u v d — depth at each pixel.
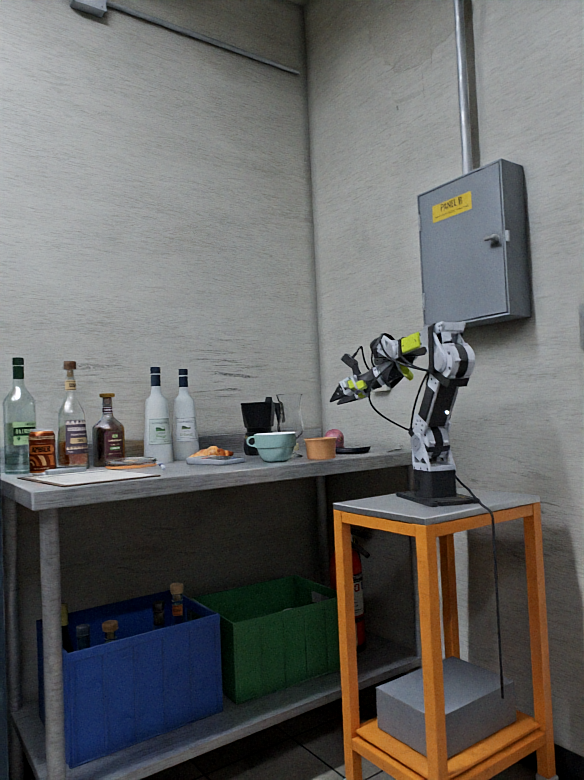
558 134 1.525
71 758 1.334
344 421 2.254
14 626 1.622
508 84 1.643
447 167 1.825
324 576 2.247
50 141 1.817
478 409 1.744
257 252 2.232
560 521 1.538
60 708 1.228
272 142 2.299
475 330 1.748
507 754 1.348
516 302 1.559
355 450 1.833
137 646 1.437
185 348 2.041
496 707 1.417
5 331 1.716
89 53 1.902
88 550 1.818
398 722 1.395
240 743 1.808
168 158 2.042
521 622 1.638
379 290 2.083
